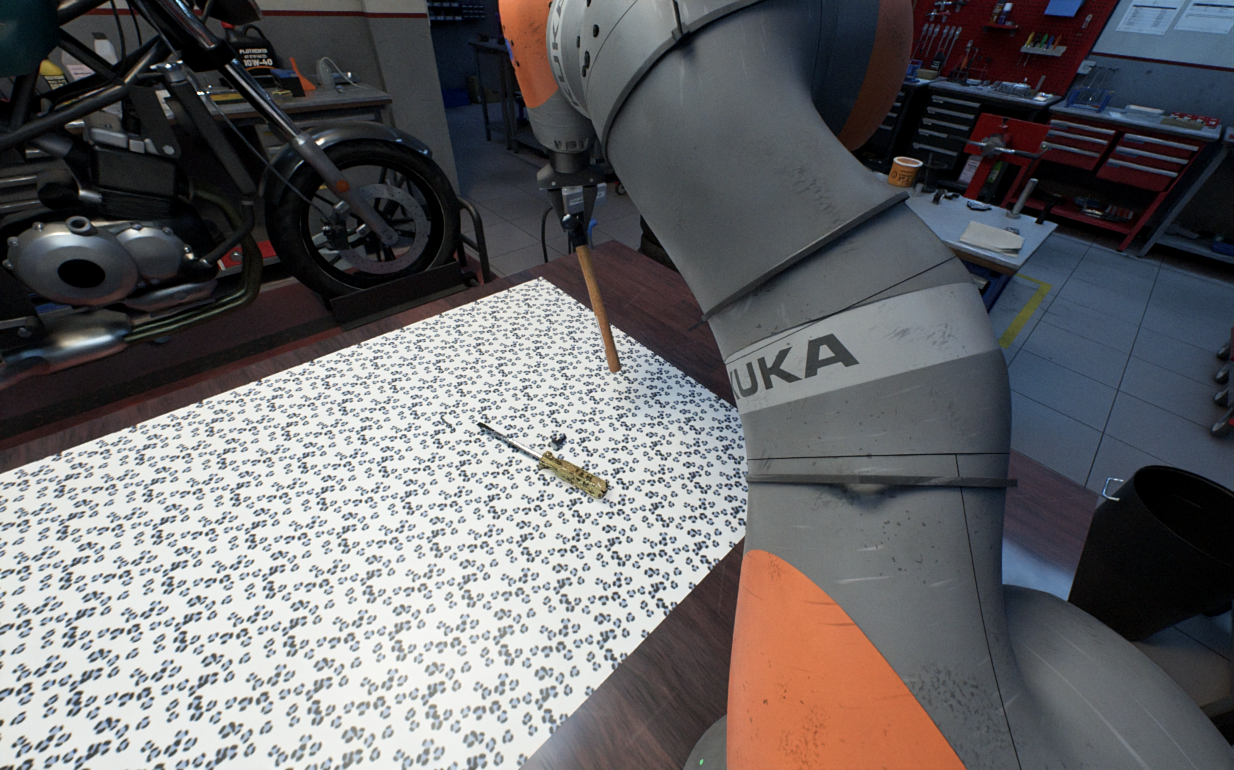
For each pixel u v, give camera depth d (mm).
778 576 217
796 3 228
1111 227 3762
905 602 181
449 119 5685
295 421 851
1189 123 3322
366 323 1603
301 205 1366
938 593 180
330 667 563
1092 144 3647
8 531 666
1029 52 4056
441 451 819
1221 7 3307
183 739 504
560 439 845
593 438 863
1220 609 1494
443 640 592
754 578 235
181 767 487
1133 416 2259
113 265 1072
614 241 1500
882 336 204
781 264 216
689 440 873
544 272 1321
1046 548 745
